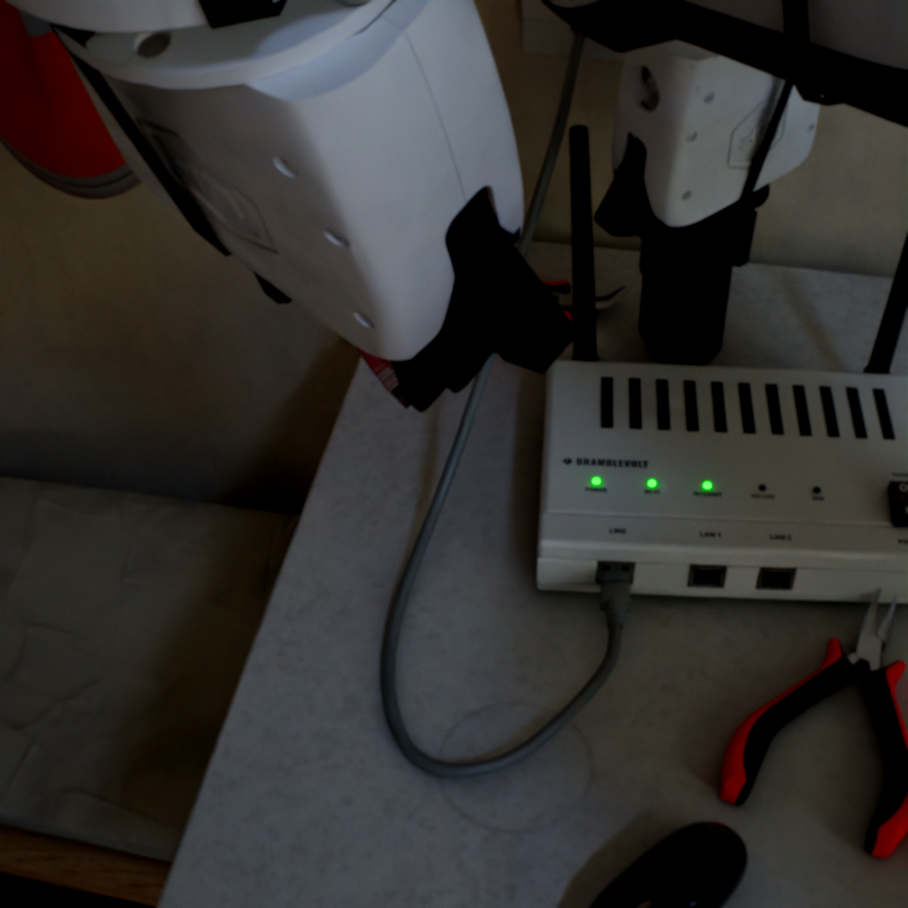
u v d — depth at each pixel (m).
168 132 0.262
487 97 0.247
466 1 0.229
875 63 0.284
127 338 0.986
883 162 0.763
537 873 0.508
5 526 1.004
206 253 0.914
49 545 0.990
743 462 0.620
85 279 0.952
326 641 0.597
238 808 0.533
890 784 0.518
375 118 0.222
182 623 0.954
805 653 0.583
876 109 0.293
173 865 0.514
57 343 1.004
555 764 0.546
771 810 0.525
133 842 0.838
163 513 0.991
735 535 0.586
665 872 0.473
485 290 0.279
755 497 0.602
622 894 0.470
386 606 0.611
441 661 0.587
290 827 0.526
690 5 0.342
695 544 0.583
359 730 0.561
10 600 0.980
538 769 0.544
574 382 0.665
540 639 0.594
